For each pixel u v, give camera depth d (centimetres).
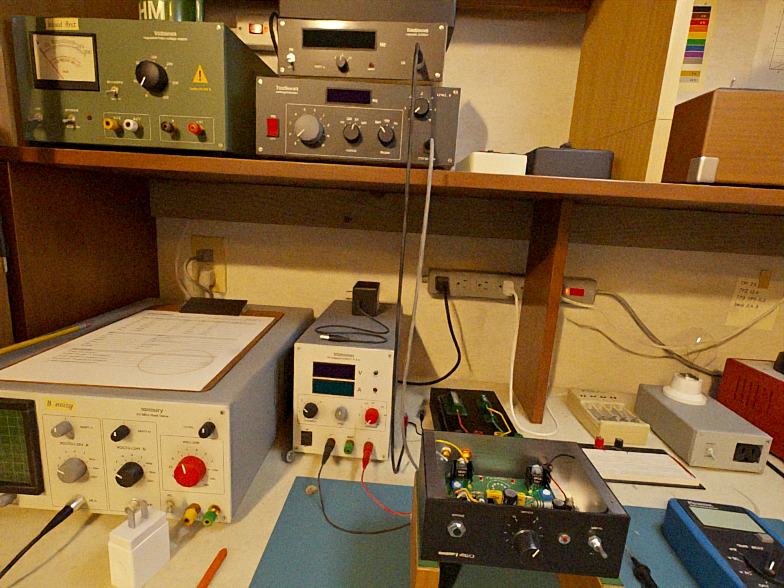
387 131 47.4
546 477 39.0
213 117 49.1
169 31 47.6
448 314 69.4
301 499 47.2
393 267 81.9
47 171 56.3
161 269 84.6
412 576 35.0
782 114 46.0
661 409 65.2
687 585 39.0
